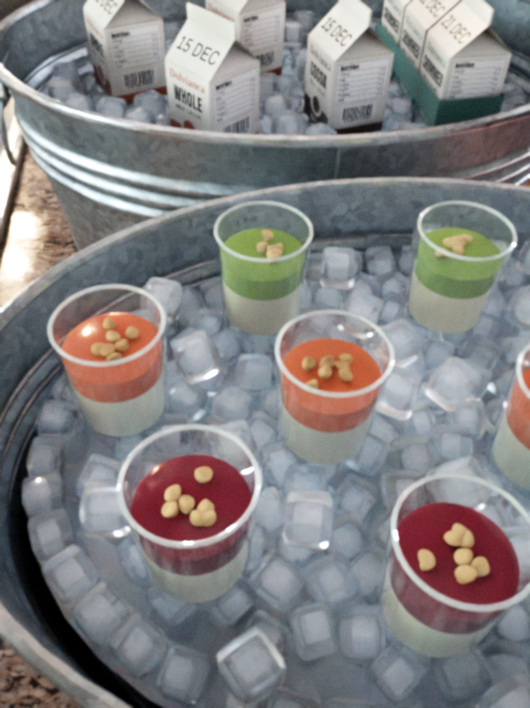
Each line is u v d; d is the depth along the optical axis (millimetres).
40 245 707
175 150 499
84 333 353
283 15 647
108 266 439
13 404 403
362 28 543
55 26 667
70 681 249
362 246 522
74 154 545
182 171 513
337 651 332
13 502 392
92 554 364
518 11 699
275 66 678
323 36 571
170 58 542
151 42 612
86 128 512
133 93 636
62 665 253
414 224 512
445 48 570
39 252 699
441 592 261
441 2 603
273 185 514
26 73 640
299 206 490
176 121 577
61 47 681
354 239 519
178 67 538
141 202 547
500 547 275
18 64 625
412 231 516
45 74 670
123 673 322
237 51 535
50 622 357
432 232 423
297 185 480
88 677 328
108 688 369
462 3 582
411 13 628
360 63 560
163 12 738
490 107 599
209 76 520
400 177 490
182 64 535
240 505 285
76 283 425
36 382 418
